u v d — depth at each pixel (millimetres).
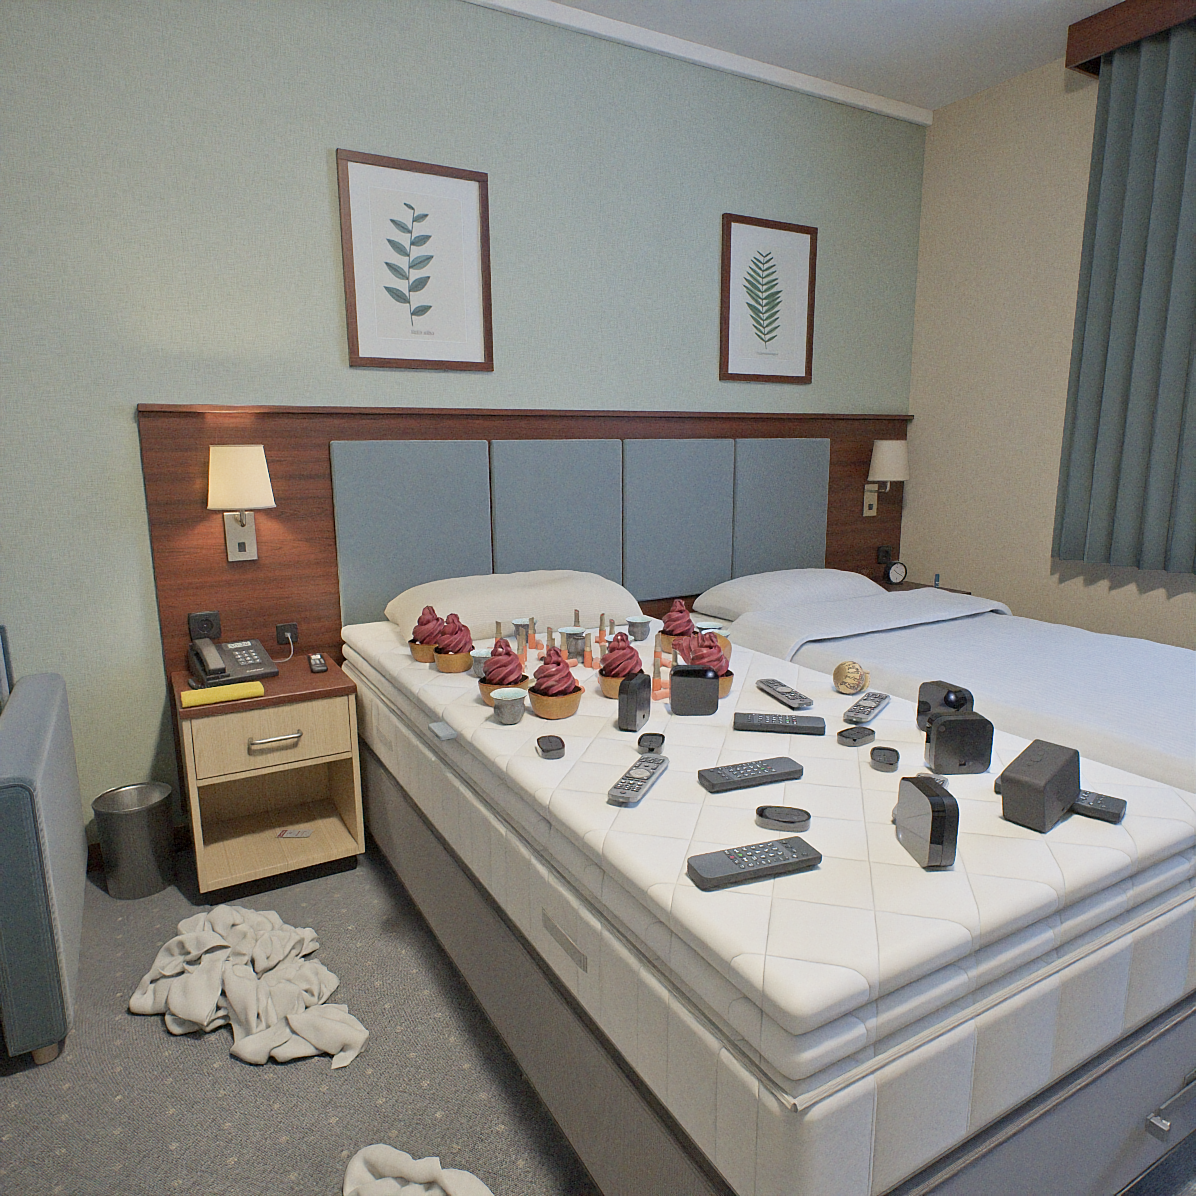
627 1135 1114
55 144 2030
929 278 3529
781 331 3244
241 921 1944
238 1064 1596
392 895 2189
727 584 3005
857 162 3316
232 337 2292
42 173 2027
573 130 2695
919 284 3576
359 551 2514
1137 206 2678
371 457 2487
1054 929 1020
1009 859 1064
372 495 2507
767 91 3047
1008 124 3160
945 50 2904
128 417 2199
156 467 2228
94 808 2131
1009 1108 1015
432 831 1803
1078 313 2884
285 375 2376
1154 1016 1186
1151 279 2651
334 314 2416
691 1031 950
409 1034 1674
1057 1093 1072
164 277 2189
